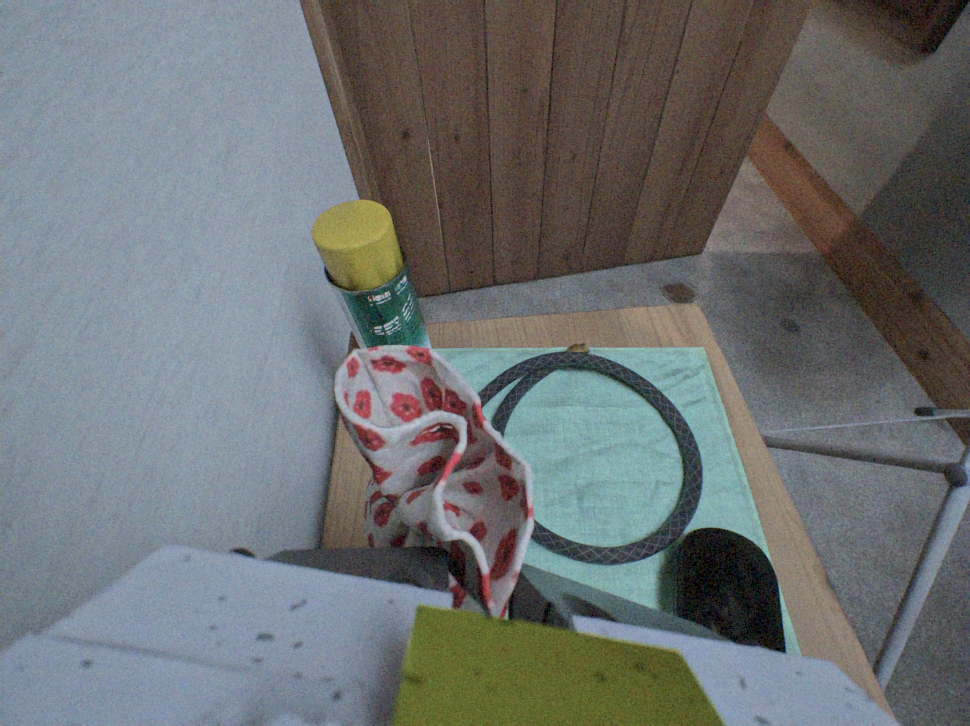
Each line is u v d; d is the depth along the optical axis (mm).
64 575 211
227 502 346
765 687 61
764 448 430
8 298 196
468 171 971
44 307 212
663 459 424
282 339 465
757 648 76
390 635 56
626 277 1280
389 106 839
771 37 865
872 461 520
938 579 810
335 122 723
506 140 932
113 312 252
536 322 530
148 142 291
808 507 891
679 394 466
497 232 1114
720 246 1345
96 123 251
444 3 731
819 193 1304
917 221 1039
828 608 351
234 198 392
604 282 1271
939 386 1001
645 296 1235
